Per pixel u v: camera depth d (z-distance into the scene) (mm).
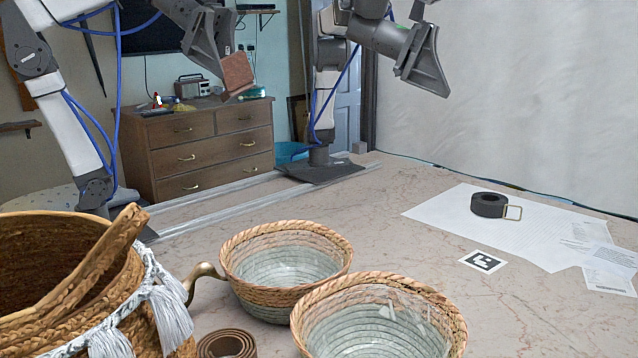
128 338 389
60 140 865
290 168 1318
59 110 848
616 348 655
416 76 779
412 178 1323
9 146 2386
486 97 1239
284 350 665
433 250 929
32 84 810
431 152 1434
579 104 1076
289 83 3544
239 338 638
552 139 1138
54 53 2418
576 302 758
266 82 3394
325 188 1263
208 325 721
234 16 878
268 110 2928
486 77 1225
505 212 1058
